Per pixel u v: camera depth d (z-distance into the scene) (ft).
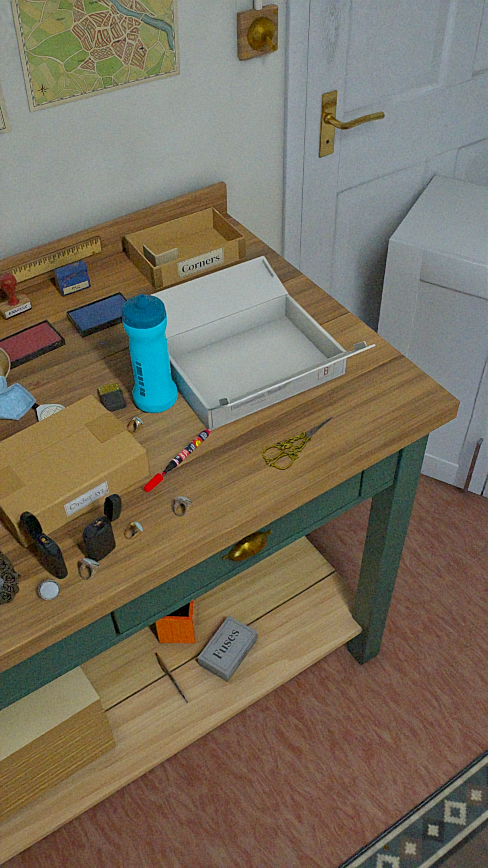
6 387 4.217
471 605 6.715
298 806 5.596
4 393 4.049
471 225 6.230
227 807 5.596
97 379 4.370
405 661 6.368
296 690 6.208
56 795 5.155
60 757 4.989
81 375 4.394
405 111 6.109
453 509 7.425
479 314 6.184
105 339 4.604
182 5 4.515
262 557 4.300
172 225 5.197
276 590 6.235
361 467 4.038
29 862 5.338
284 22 4.979
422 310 6.424
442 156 6.697
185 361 4.446
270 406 4.214
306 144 5.737
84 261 5.090
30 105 4.363
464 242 6.069
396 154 6.353
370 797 5.633
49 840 5.439
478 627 6.570
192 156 5.221
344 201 6.384
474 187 6.627
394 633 6.543
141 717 5.527
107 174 4.934
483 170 7.166
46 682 3.816
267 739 5.938
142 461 3.789
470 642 6.476
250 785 5.702
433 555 7.072
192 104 4.972
